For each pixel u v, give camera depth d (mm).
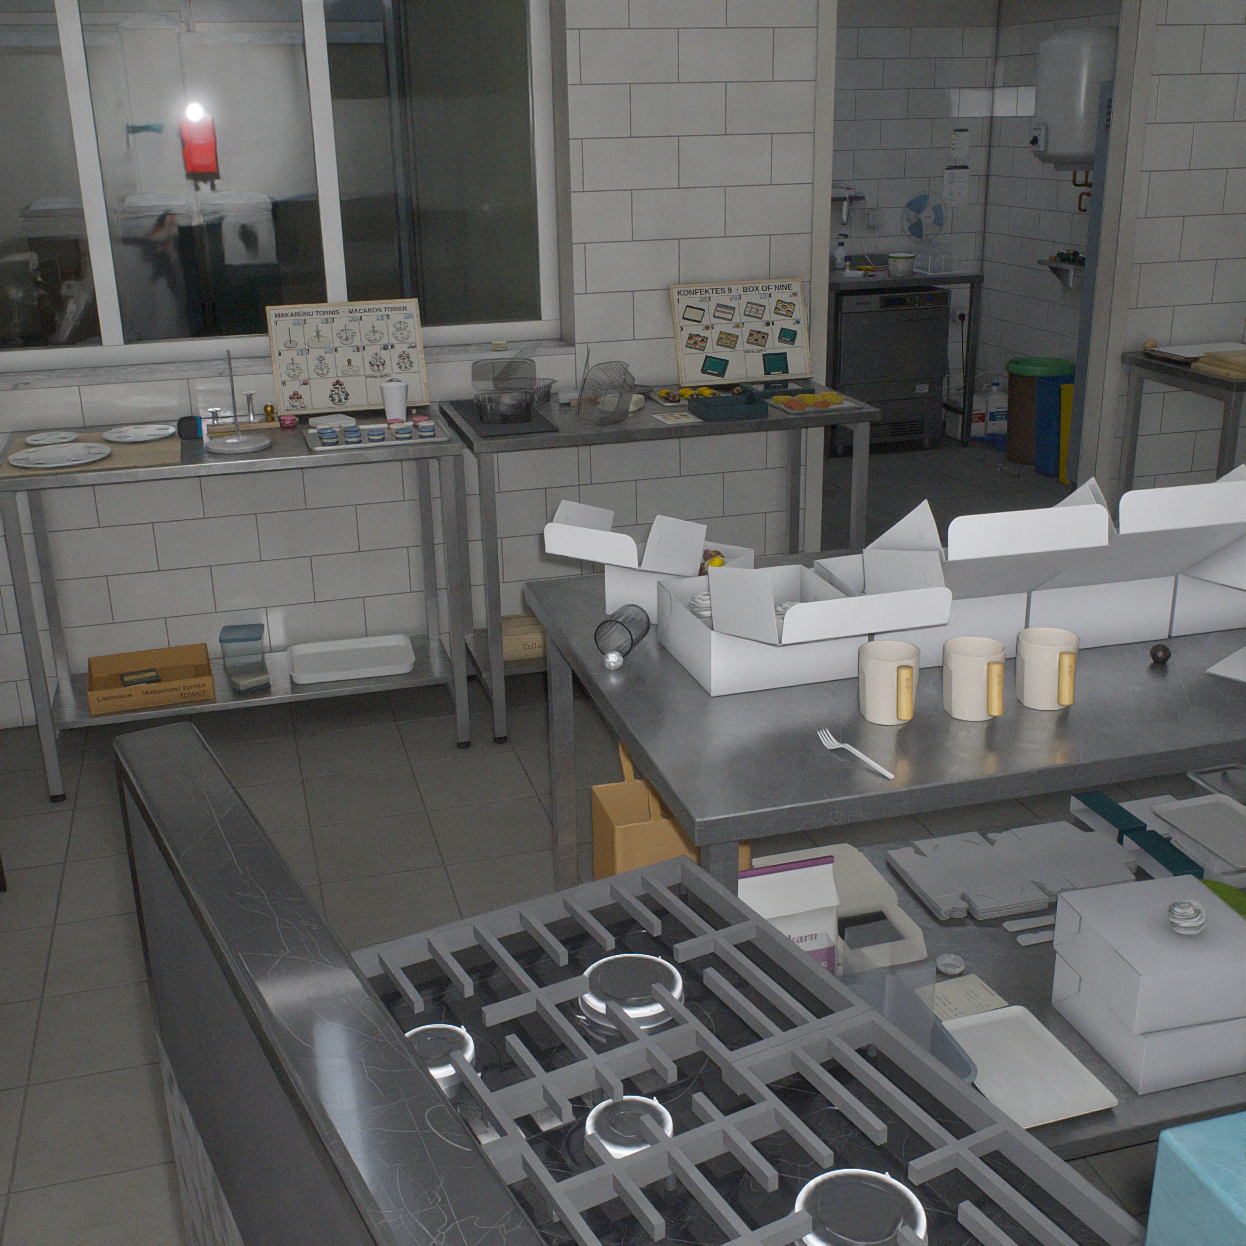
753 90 4311
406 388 4037
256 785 3926
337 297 4363
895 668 1988
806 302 4575
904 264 7179
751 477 4720
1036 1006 2494
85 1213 2401
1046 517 1954
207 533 4299
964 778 1861
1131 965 2228
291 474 4310
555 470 4530
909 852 2968
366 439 3864
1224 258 4934
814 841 3563
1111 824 3027
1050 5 7071
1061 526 1962
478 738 4190
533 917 1454
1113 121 4752
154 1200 2427
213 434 3947
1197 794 3182
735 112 4318
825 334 4620
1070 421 6699
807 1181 1148
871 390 7328
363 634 4534
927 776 1868
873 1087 1206
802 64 4325
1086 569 2149
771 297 4495
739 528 4769
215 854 1058
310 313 4144
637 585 2435
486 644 4472
